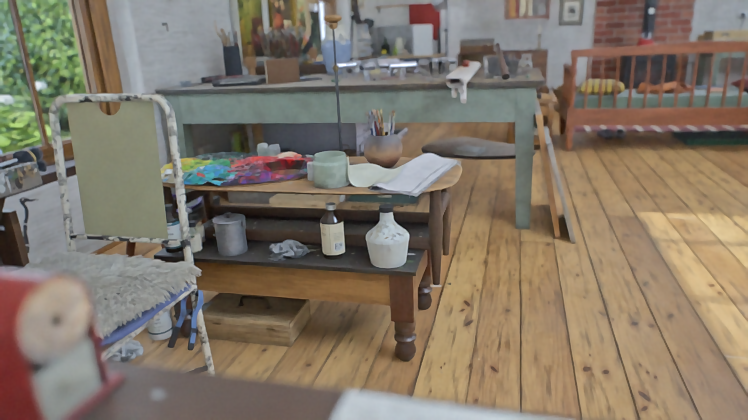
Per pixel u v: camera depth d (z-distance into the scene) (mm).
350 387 1595
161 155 3187
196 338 1899
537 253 2485
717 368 1605
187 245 1406
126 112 1371
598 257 2412
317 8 6037
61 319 399
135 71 2987
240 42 3932
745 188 3301
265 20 4329
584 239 2635
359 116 2825
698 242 2525
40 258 2396
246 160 1960
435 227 1670
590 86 4474
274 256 1723
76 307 411
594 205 3115
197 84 3226
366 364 1703
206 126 3643
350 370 1677
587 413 1443
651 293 2068
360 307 2064
